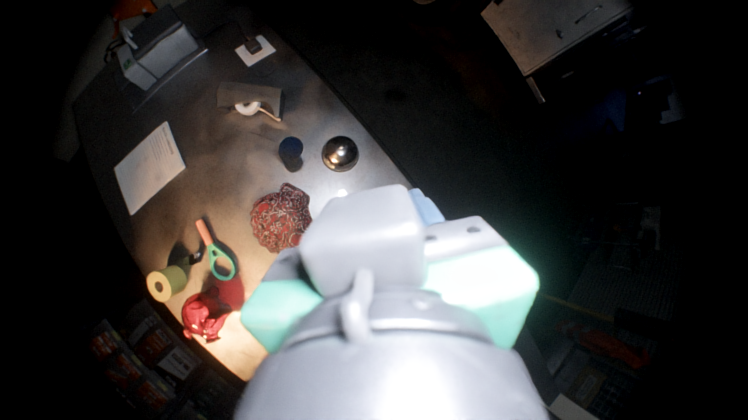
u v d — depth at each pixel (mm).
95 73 594
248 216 387
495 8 869
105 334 510
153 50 249
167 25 236
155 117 327
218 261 368
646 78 2689
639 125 3823
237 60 377
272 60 398
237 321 371
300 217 382
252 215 381
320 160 423
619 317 681
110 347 493
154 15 222
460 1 1021
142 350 740
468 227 60
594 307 1500
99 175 280
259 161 394
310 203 417
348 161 397
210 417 917
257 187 392
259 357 377
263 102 359
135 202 309
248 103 355
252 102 360
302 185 414
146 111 319
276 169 402
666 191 1331
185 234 350
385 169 454
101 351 432
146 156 317
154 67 284
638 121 3607
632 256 1153
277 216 364
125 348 567
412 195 119
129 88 295
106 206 288
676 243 952
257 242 390
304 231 391
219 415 965
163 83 326
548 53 797
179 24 250
